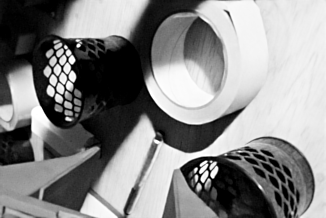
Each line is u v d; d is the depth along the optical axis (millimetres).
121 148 489
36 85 433
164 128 430
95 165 185
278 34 315
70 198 153
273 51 322
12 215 95
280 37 314
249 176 258
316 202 322
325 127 303
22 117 576
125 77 416
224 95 311
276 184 341
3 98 644
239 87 301
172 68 376
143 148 461
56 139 503
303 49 303
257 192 357
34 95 588
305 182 307
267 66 326
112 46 416
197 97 366
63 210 107
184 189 155
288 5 303
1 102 640
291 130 325
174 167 432
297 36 304
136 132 463
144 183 466
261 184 263
